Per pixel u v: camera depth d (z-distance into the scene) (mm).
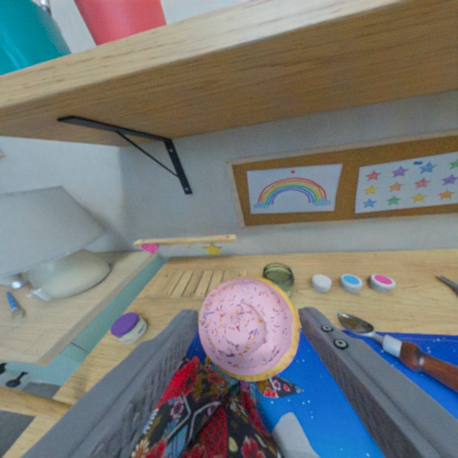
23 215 264
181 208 447
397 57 130
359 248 461
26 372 433
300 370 220
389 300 300
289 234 459
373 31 96
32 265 274
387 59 131
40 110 138
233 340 70
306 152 324
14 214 256
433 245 430
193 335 87
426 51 127
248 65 113
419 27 98
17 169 432
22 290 415
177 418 117
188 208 445
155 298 379
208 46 94
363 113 288
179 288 382
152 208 458
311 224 419
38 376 457
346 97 219
